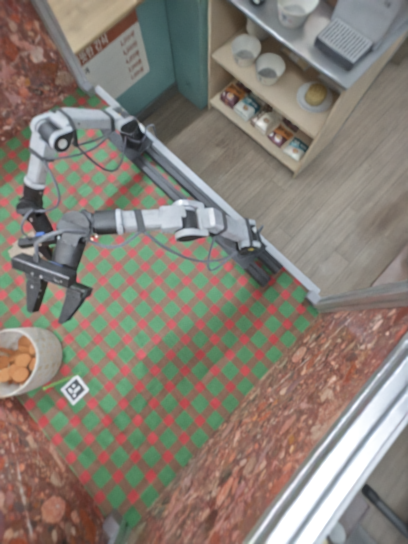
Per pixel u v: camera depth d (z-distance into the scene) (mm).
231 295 1025
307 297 988
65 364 974
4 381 895
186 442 918
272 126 2073
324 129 1556
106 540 825
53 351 921
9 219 1094
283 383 770
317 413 527
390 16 1144
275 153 2023
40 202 911
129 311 1013
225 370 967
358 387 489
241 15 1740
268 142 2043
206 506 599
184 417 935
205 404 943
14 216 1097
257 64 1700
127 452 913
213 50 1761
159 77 2012
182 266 1050
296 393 659
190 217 665
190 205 675
